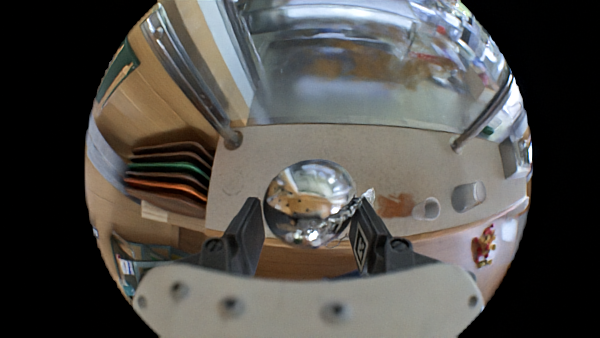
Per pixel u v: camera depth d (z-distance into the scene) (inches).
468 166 15.41
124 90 9.16
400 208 14.85
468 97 18.94
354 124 18.08
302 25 16.93
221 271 2.01
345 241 14.35
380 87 19.51
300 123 18.41
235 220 3.14
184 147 19.28
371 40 21.69
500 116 17.64
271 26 16.89
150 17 2.74
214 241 2.71
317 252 46.89
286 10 14.68
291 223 3.35
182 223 28.04
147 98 11.94
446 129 17.04
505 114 17.63
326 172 3.80
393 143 16.97
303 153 17.22
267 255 47.29
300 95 19.48
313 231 3.07
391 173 15.99
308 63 21.56
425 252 43.42
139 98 11.45
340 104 18.72
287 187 3.50
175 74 8.03
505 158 13.73
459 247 41.61
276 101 19.43
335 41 23.31
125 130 16.53
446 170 15.57
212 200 16.26
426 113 17.88
